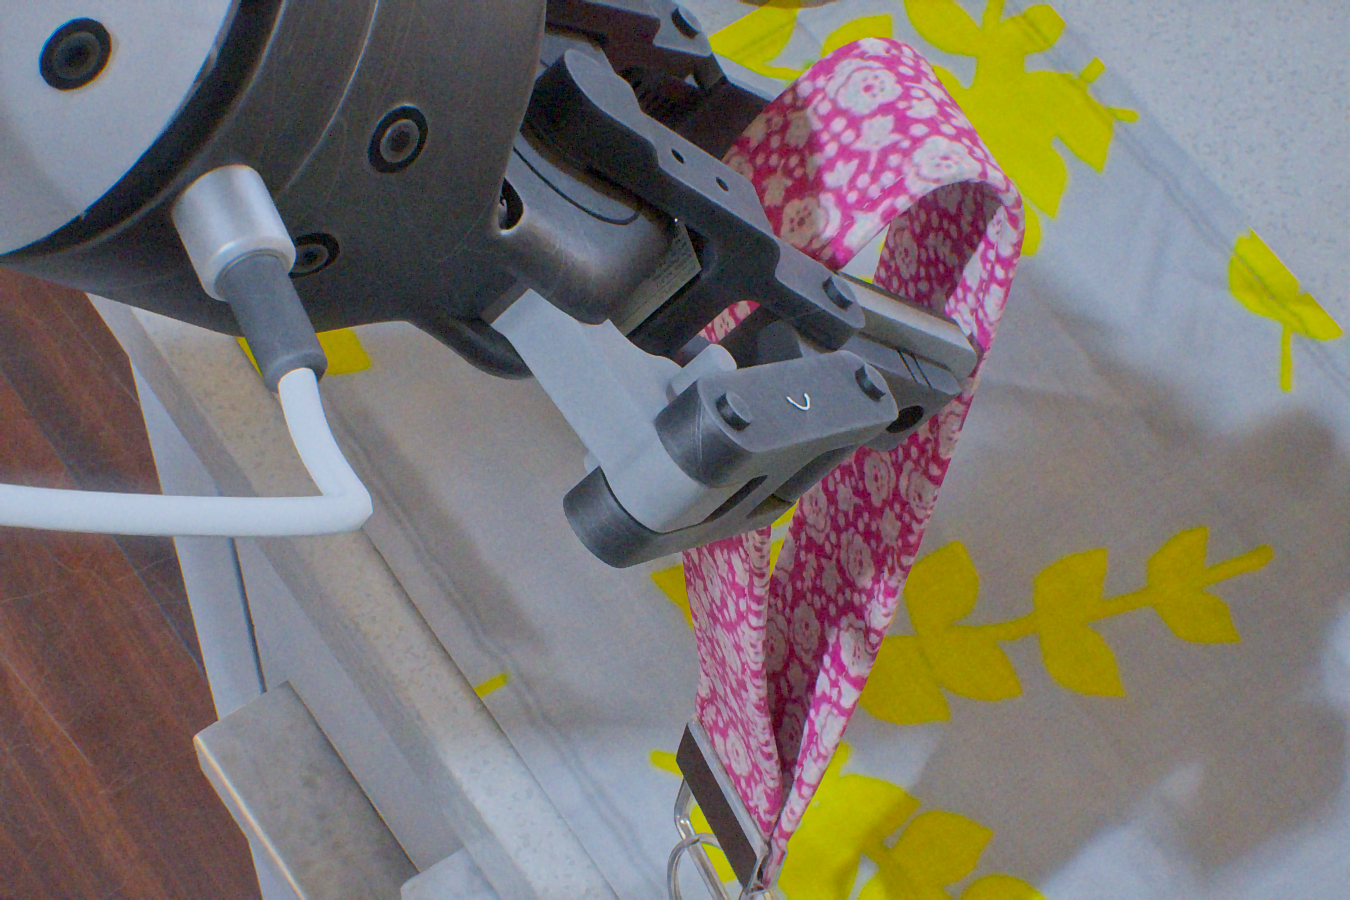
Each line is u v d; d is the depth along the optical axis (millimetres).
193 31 354
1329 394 787
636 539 419
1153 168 814
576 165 431
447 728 745
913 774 740
